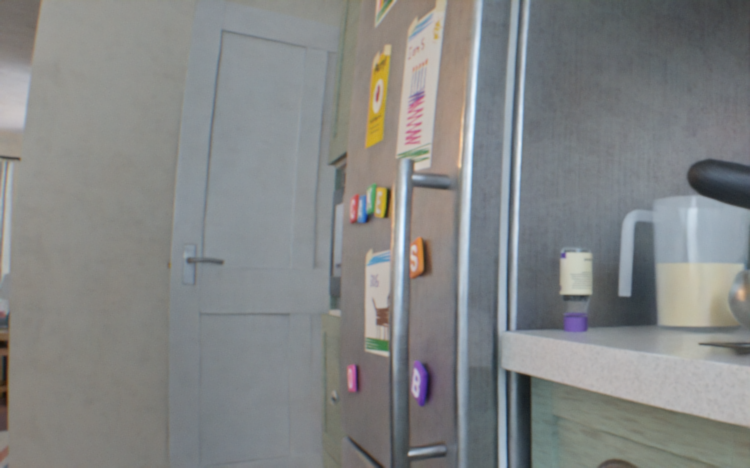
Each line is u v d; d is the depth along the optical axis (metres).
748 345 0.481
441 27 0.740
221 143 2.176
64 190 1.959
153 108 2.169
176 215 2.048
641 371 0.487
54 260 1.931
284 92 2.349
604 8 0.794
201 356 2.100
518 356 0.637
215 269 2.140
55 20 1.935
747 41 0.982
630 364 0.497
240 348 2.202
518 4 0.722
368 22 1.043
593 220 0.772
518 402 0.691
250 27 2.239
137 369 2.102
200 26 2.106
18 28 3.031
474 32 0.673
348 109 1.482
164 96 2.196
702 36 0.913
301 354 2.357
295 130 2.380
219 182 2.169
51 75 1.930
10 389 1.817
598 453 0.600
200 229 2.106
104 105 2.051
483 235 0.672
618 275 0.794
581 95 0.766
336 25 2.674
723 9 0.947
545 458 0.659
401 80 0.854
